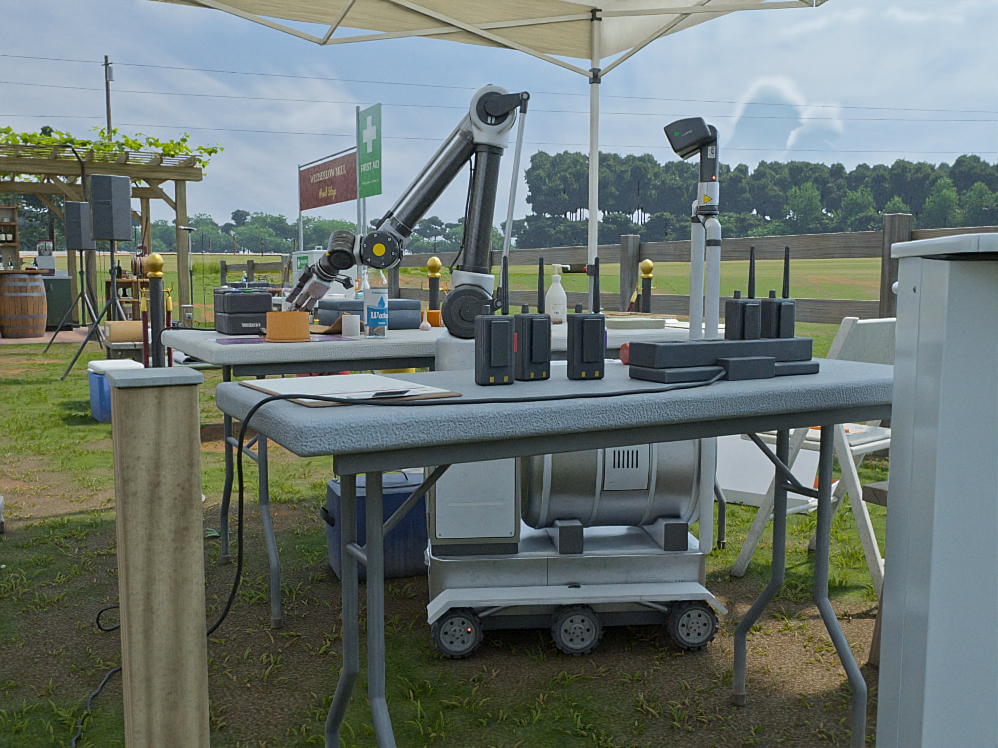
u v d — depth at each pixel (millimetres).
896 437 1416
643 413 1306
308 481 4126
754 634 2368
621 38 4228
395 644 2299
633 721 1903
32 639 2326
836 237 5056
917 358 1321
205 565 2924
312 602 2594
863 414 1572
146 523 1093
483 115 2256
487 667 2165
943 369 1210
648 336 2801
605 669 2146
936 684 1254
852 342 2546
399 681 2089
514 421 1207
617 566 2278
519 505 2225
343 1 3781
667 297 6352
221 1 3558
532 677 2054
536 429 1224
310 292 2401
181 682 1130
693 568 2296
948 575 1236
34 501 3750
